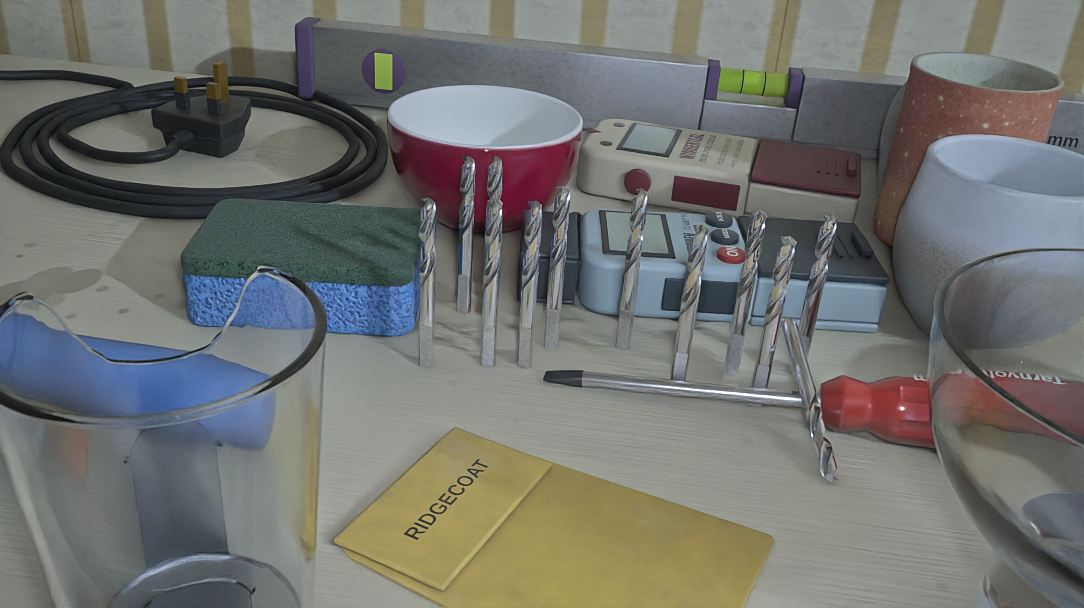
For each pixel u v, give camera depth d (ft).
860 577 1.031
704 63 2.105
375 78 2.188
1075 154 1.440
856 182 1.778
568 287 1.476
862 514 1.119
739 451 1.207
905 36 2.244
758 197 1.786
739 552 1.043
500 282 1.551
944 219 1.356
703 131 1.973
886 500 1.143
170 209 1.665
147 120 2.087
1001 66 1.670
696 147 1.888
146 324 1.378
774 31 2.277
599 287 1.453
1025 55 2.228
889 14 2.227
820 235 1.270
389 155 1.998
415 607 0.957
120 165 1.866
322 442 1.172
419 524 1.038
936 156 1.392
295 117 2.162
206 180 1.830
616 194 1.858
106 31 2.496
